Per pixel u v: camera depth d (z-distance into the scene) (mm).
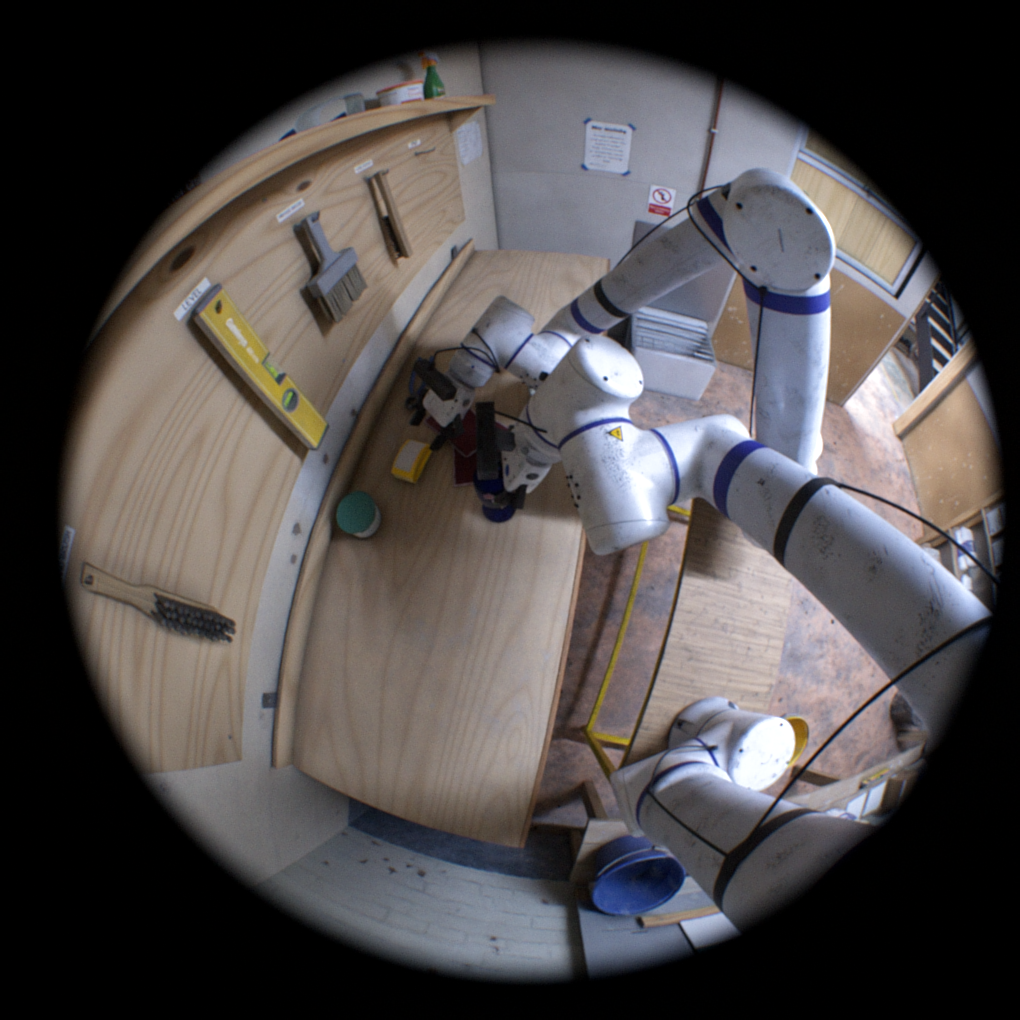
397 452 895
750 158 753
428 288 1075
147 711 215
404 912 422
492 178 1230
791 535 256
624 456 392
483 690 676
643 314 1858
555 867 837
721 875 137
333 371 694
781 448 481
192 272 234
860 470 1791
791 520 257
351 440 835
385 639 718
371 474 873
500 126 913
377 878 551
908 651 118
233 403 425
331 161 365
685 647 762
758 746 420
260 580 555
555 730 1359
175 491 328
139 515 257
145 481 264
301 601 694
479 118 824
